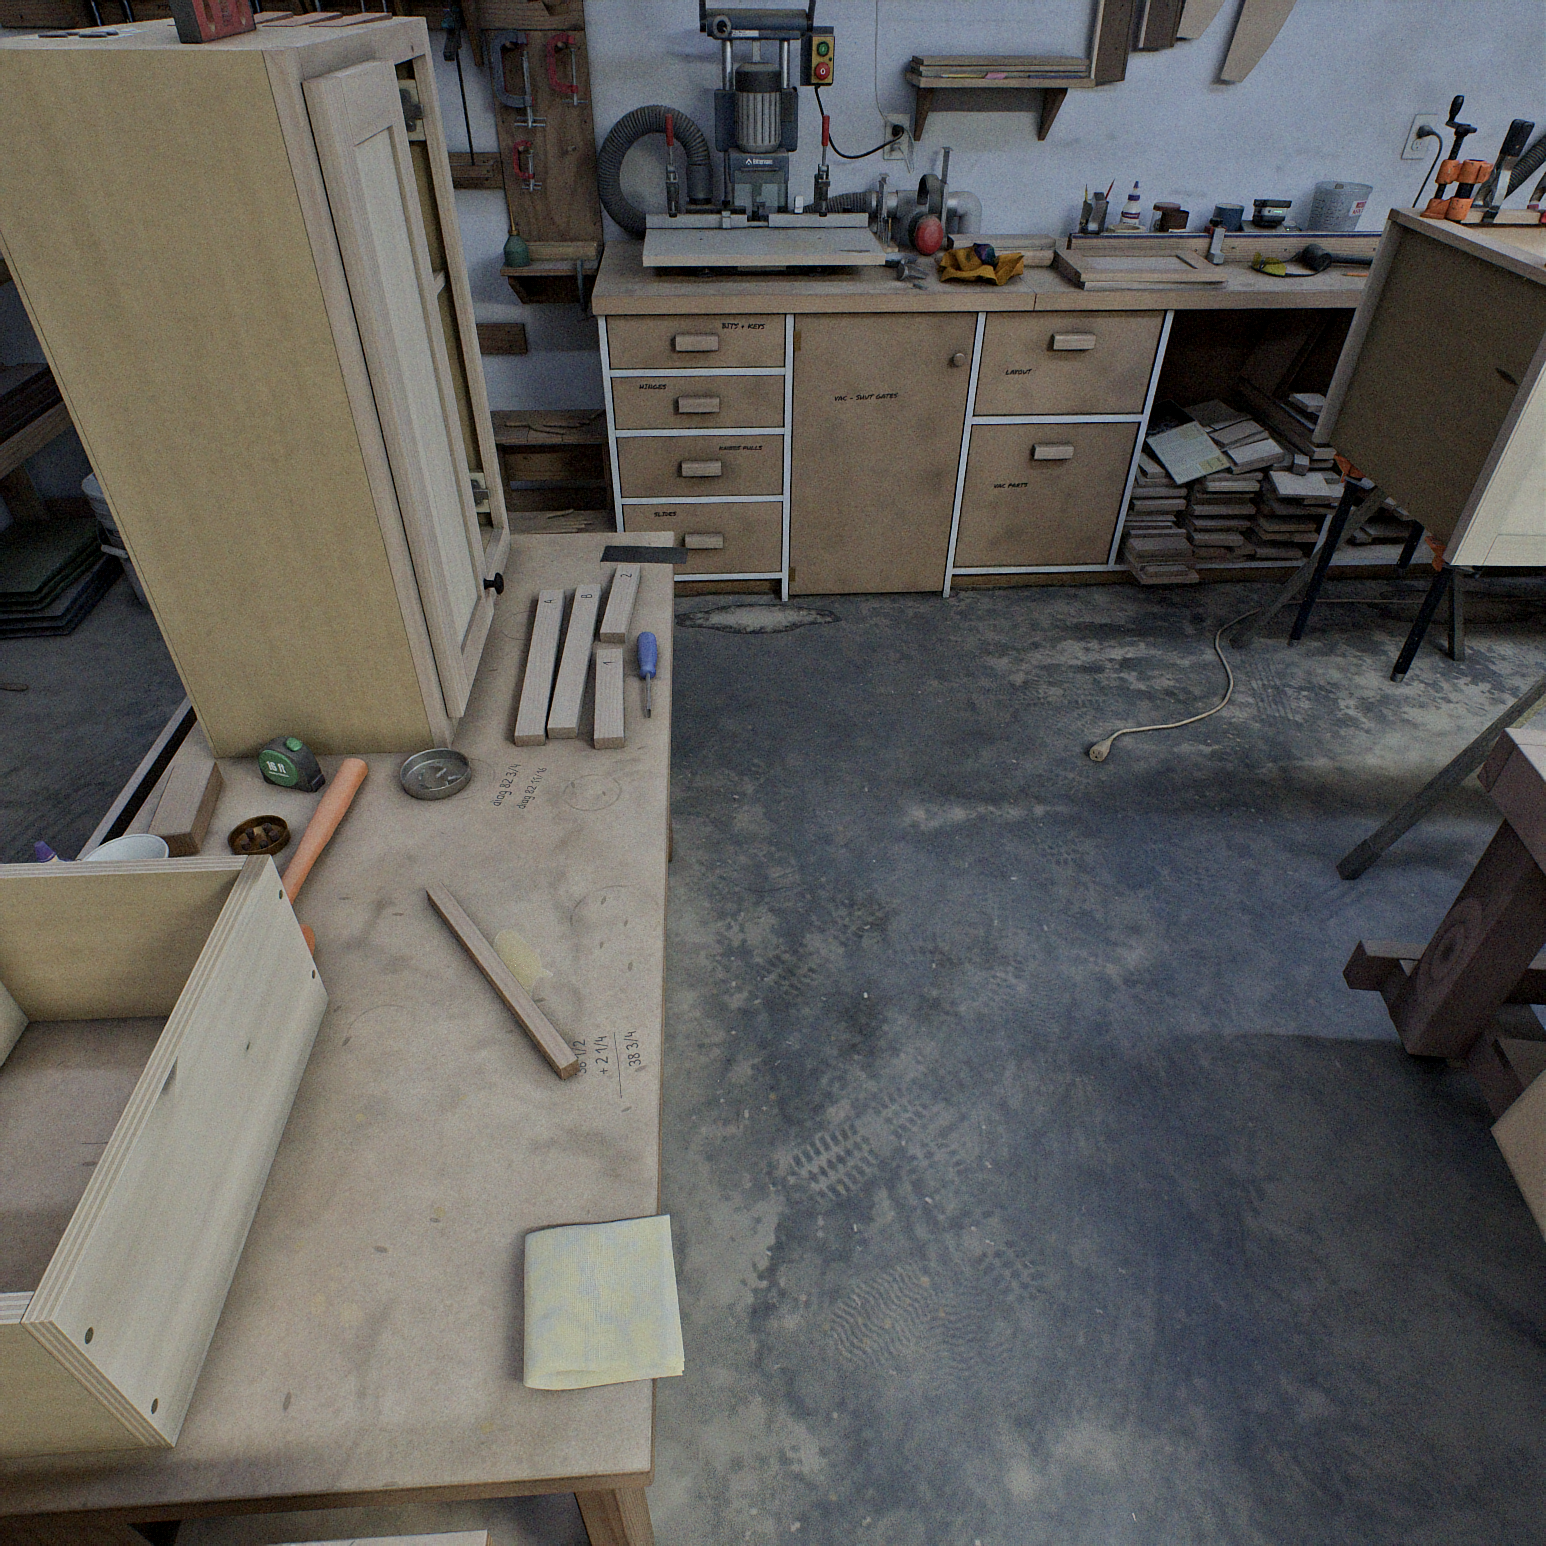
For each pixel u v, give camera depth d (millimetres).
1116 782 2461
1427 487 1942
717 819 2345
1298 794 2430
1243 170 3092
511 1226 850
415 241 1200
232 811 1259
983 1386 1417
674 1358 767
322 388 1059
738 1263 1548
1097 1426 1379
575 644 1533
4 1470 711
